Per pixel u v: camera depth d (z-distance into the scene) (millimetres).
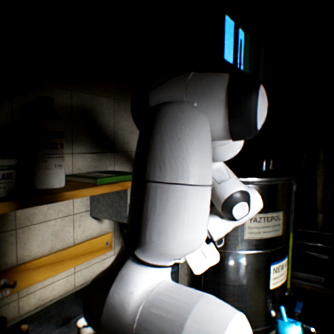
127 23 1157
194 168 368
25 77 813
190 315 350
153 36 1304
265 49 2852
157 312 367
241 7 2359
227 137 456
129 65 1181
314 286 1491
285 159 2147
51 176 740
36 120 720
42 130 723
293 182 1306
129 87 1187
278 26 3240
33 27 826
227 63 2051
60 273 955
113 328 392
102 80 1060
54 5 878
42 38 851
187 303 366
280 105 3580
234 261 1084
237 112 418
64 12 909
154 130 375
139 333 367
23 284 827
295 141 4644
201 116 384
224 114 426
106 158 1101
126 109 1179
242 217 821
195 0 1607
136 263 381
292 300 2235
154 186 365
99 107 1055
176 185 361
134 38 1198
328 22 4902
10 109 784
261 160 2269
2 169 624
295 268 1682
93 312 419
